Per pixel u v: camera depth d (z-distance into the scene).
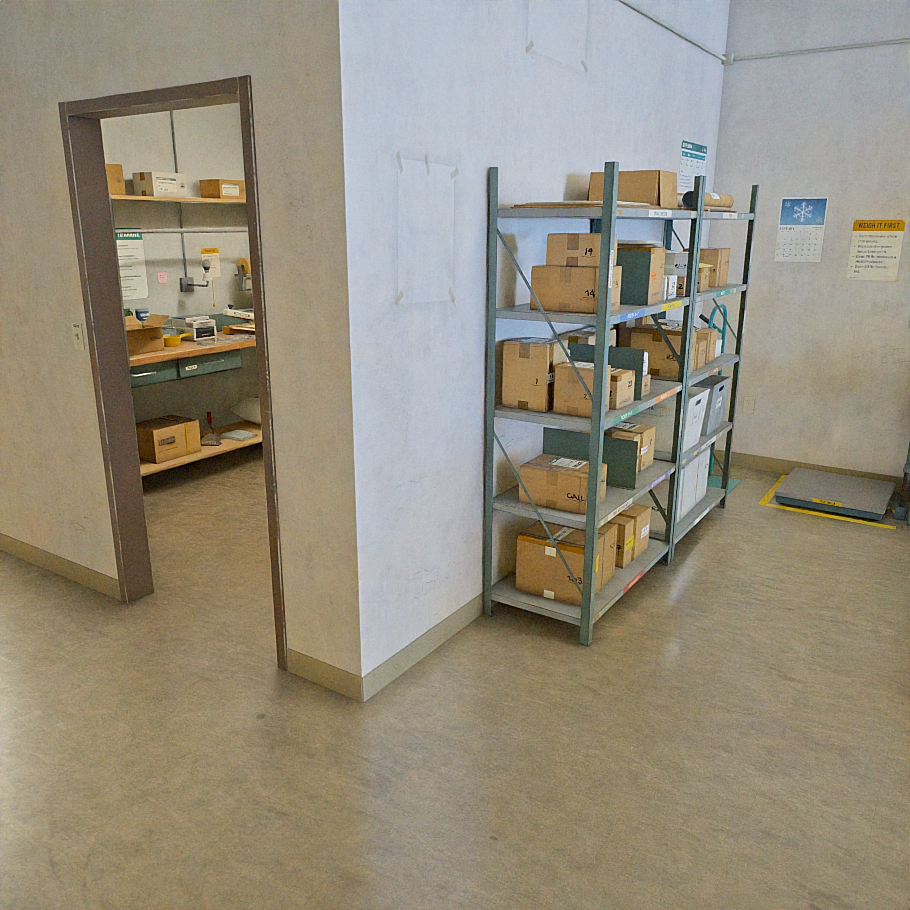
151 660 3.117
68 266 3.244
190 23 2.554
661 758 2.546
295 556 2.871
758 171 5.107
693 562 4.022
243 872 2.098
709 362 4.305
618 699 2.862
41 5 2.954
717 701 2.850
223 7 2.461
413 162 2.608
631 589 3.724
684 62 4.494
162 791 2.398
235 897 2.020
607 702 2.844
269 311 2.656
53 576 3.861
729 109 5.118
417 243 2.694
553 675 3.014
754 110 5.038
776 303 5.230
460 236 2.902
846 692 2.905
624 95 3.894
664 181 3.335
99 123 3.115
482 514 3.365
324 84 2.313
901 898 2.017
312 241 2.478
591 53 3.535
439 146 2.712
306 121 2.382
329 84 2.303
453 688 2.930
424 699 2.862
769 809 2.324
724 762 2.527
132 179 5.167
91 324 3.227
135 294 5.314
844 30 4.673
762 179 5.105
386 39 2.407
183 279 5.578
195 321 5.259
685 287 3.650
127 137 5.092
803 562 4.022
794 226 5.063
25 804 2.344
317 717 2.757
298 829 2.247
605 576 3.497
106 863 2.127
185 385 5.769
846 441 5.186
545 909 1.985
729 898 2.017
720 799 2.365
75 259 3.206
